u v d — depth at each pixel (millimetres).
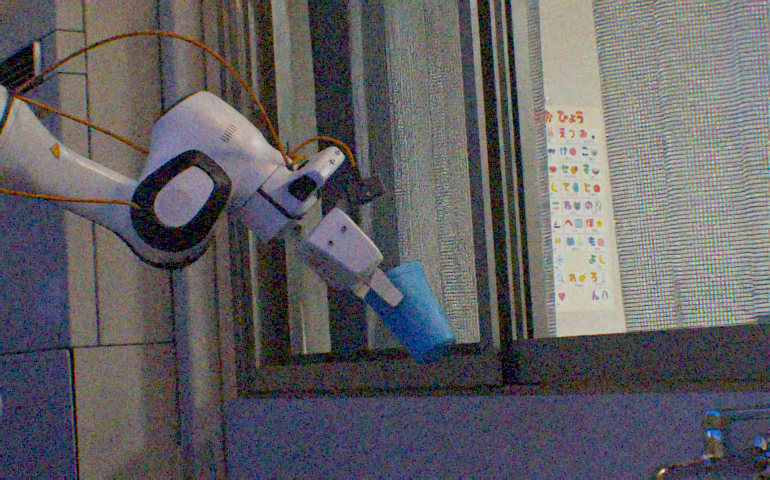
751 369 1526
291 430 2239
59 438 2405
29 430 2529
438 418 1905
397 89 2052
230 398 2438
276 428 2279
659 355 1642
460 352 2025
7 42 2610
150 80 2486
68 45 2412
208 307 2435
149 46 2492
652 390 1583
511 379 1871
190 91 2456
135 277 2436
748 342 1529
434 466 1914
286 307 2444
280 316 2348
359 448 2072
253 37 2416
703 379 1647
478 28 1897
